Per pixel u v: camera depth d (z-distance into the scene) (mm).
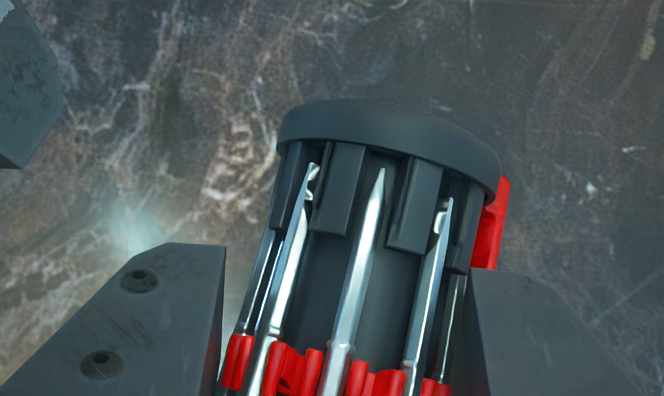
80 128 461
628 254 474
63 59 470
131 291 168
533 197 477
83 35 475
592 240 474
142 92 470
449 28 500
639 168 489
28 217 445
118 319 162
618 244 475
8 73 140
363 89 484
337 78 484
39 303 434
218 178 461
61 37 474
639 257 474
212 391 179
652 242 478
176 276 173
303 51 487
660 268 474
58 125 460
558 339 169
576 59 504
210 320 164
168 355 156
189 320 164
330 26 493
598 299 465
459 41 499
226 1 490
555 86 498
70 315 434
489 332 169
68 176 453
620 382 162
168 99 470
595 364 165
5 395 146
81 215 448
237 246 452
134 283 169
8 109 140
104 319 162
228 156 465
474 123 486
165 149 463
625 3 518
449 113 486
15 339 428
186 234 451
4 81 140
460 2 506
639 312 466
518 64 499
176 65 476
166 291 170
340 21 494
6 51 140
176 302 167
